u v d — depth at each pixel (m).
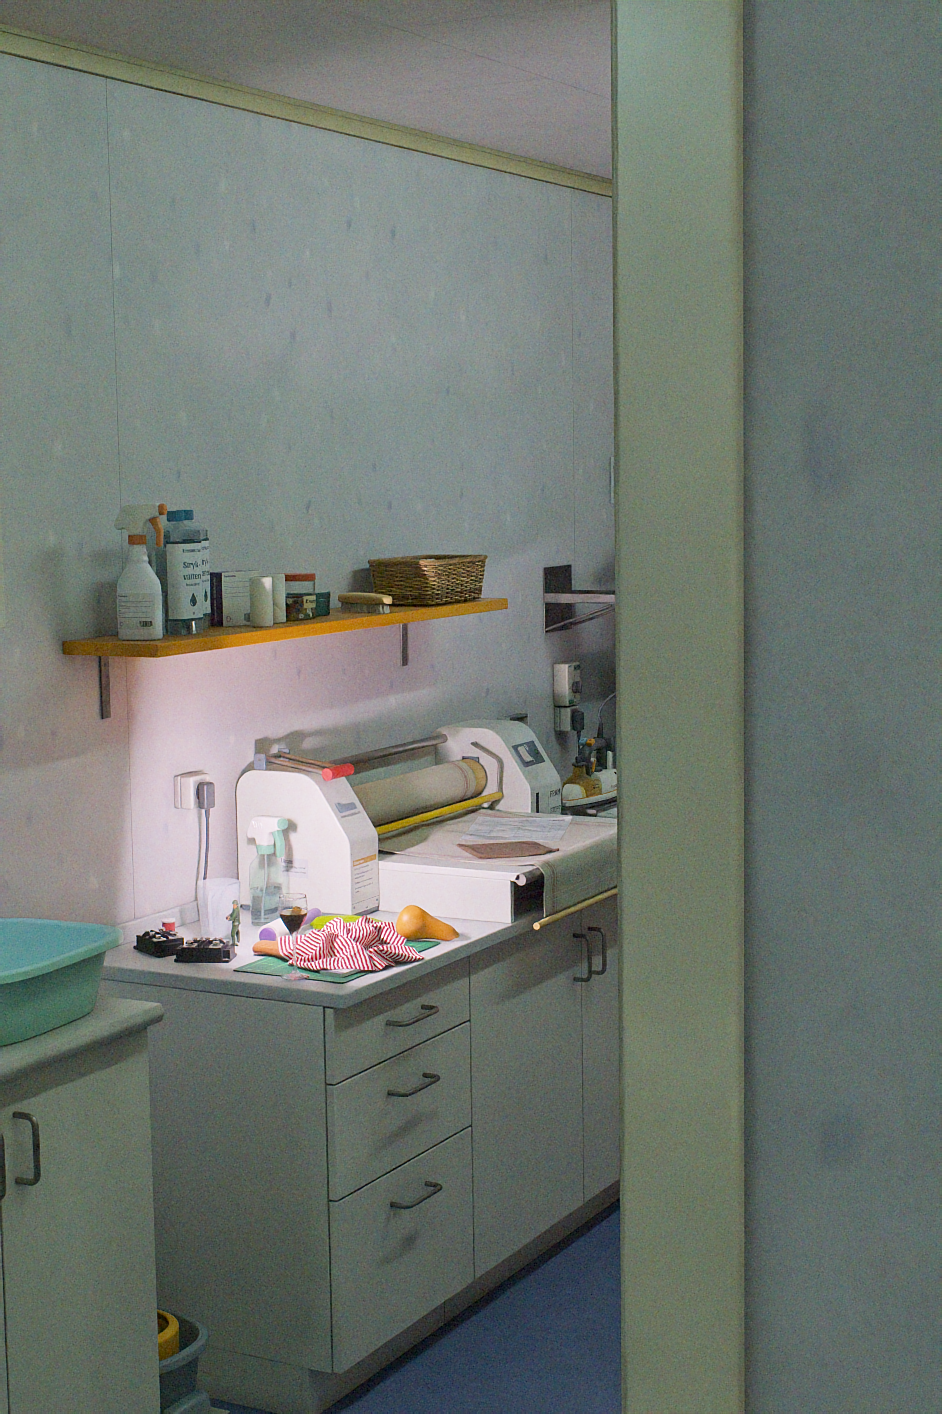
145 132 4.162
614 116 0.936
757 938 0.948
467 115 4.835
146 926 4.244
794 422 0.914
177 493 4.300
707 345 0.917
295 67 4.223
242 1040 3.884
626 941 0.966
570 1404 3.960
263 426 4.555
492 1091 4.329
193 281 4.317
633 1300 0.984
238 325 4.460
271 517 4.595
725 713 0.931
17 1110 3.068
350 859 4.355
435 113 4.800
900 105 0.878
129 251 4.134
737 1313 0.962
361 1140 3.889
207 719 4.422
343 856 4.359
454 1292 4.224
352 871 4.363
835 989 0.934
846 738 0.919
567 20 3.814
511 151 5.402
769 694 0.933
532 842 4.625
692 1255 0.967
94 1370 3.248
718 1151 0.955
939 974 0.911
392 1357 4.161
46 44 3.879
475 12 3.735
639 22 0.915
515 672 5.614
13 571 3.880
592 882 4.550
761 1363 0.970
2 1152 2.981
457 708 5.348
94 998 3.262
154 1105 3.996
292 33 3.892
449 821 4.879
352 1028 3.846
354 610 4.684
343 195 4.791
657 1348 0.981
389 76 4.336
